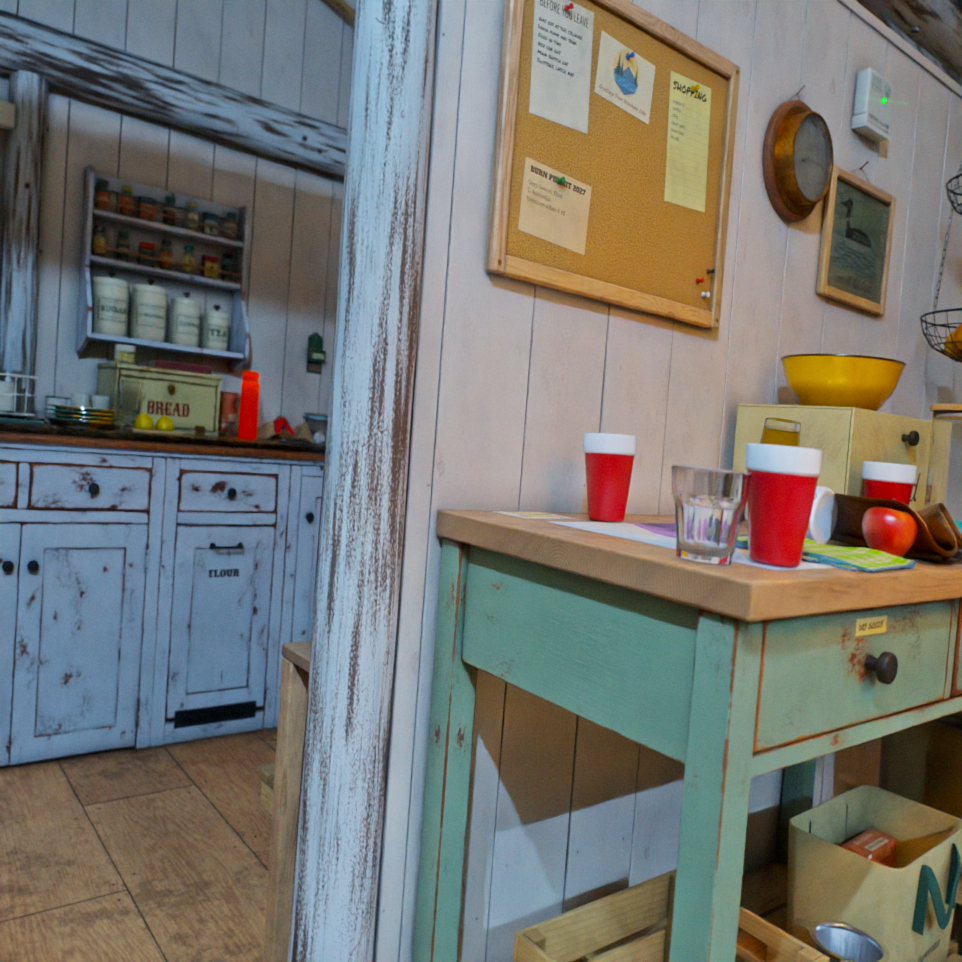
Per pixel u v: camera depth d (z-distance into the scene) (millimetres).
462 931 1333
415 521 1217
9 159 2775
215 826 2273
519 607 1113
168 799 2402
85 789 2414
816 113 1692
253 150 3366
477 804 1333
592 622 1005
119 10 3018
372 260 1126
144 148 3106
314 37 3493
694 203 1539
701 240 1560
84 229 2960
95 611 2624
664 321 1530
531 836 1415
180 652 2796
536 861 1427
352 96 1149
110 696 2672
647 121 1444
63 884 1935
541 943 1185
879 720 1043
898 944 1350
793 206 1727
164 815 2307
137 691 2717
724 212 1581
